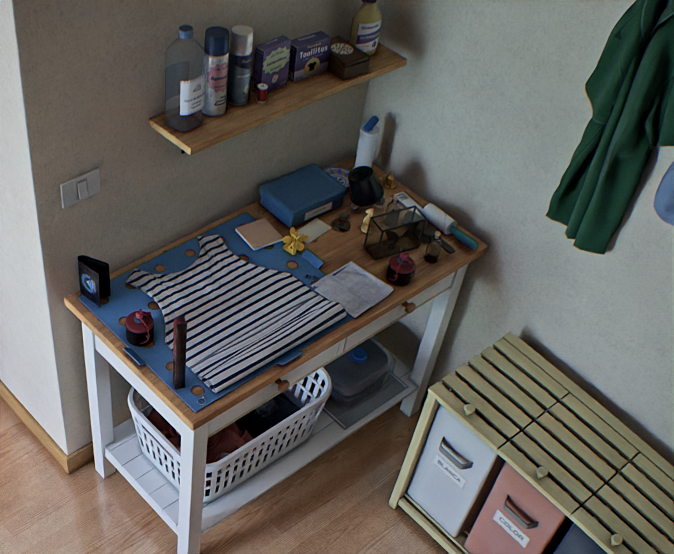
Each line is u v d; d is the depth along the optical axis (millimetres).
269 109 2245
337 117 2690
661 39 1762
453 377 2570
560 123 2186
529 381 2565
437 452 2738
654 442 2484
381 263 2557
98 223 2385
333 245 2597
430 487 2863
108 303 2457
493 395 2535
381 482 3107
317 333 2384
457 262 2566
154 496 2873
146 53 2065
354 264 2544
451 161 2573
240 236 2610
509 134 2343
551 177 2307
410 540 2980
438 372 3149
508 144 2365
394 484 3102
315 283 2501
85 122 2107
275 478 2910
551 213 2320
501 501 2598
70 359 2718
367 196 2603
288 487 3096
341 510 3045
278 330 2382
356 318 2434
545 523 2481
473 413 2498
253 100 2268
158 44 2066
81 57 1959
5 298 2747
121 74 2066
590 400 2528
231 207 2688
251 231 2607
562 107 2154
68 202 2251
